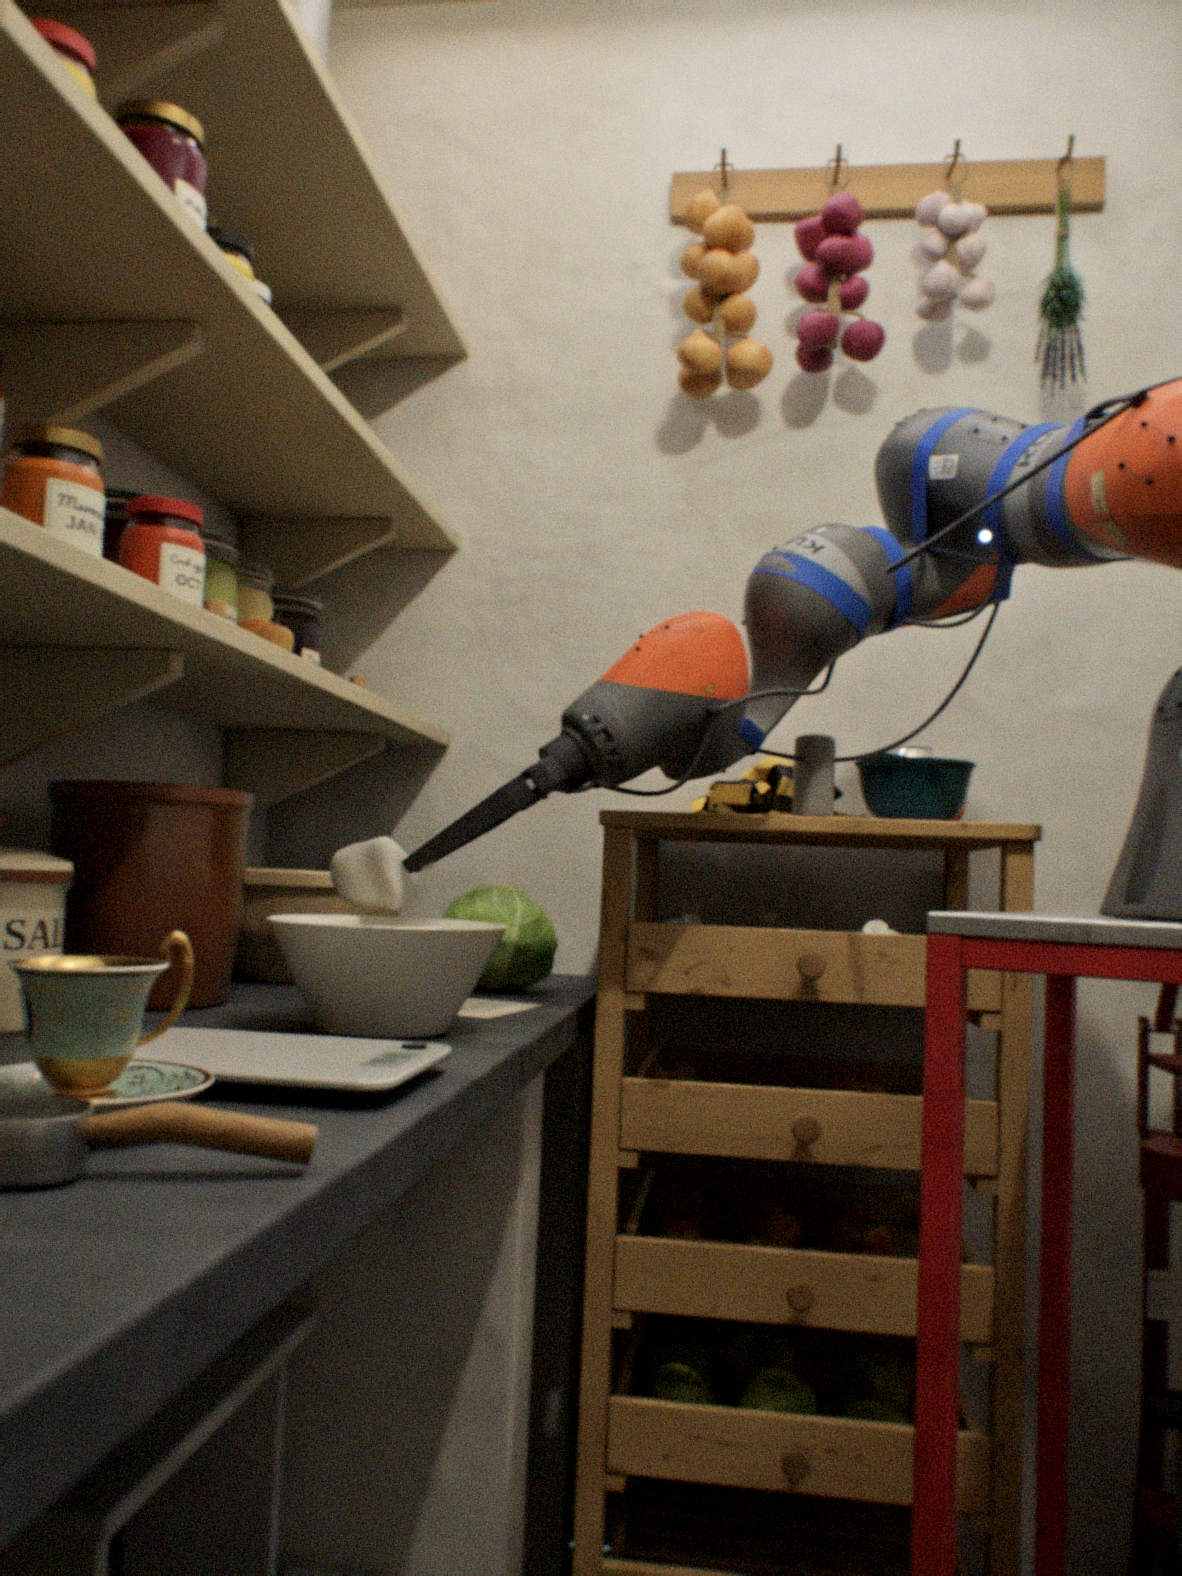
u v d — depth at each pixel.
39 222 0.927
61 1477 0.336
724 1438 1.267
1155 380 1.703
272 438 1.375
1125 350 1.712
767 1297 1.271
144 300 1.049
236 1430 1.163
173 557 1.047
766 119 1.804
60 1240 0.442
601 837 1.764
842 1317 1.259
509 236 1.845
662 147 1.822
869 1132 1.268
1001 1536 1.227
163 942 0.651
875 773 1.381
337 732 1.660
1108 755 1.677
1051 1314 1.177
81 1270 0.411
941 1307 0.876
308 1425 1.208
